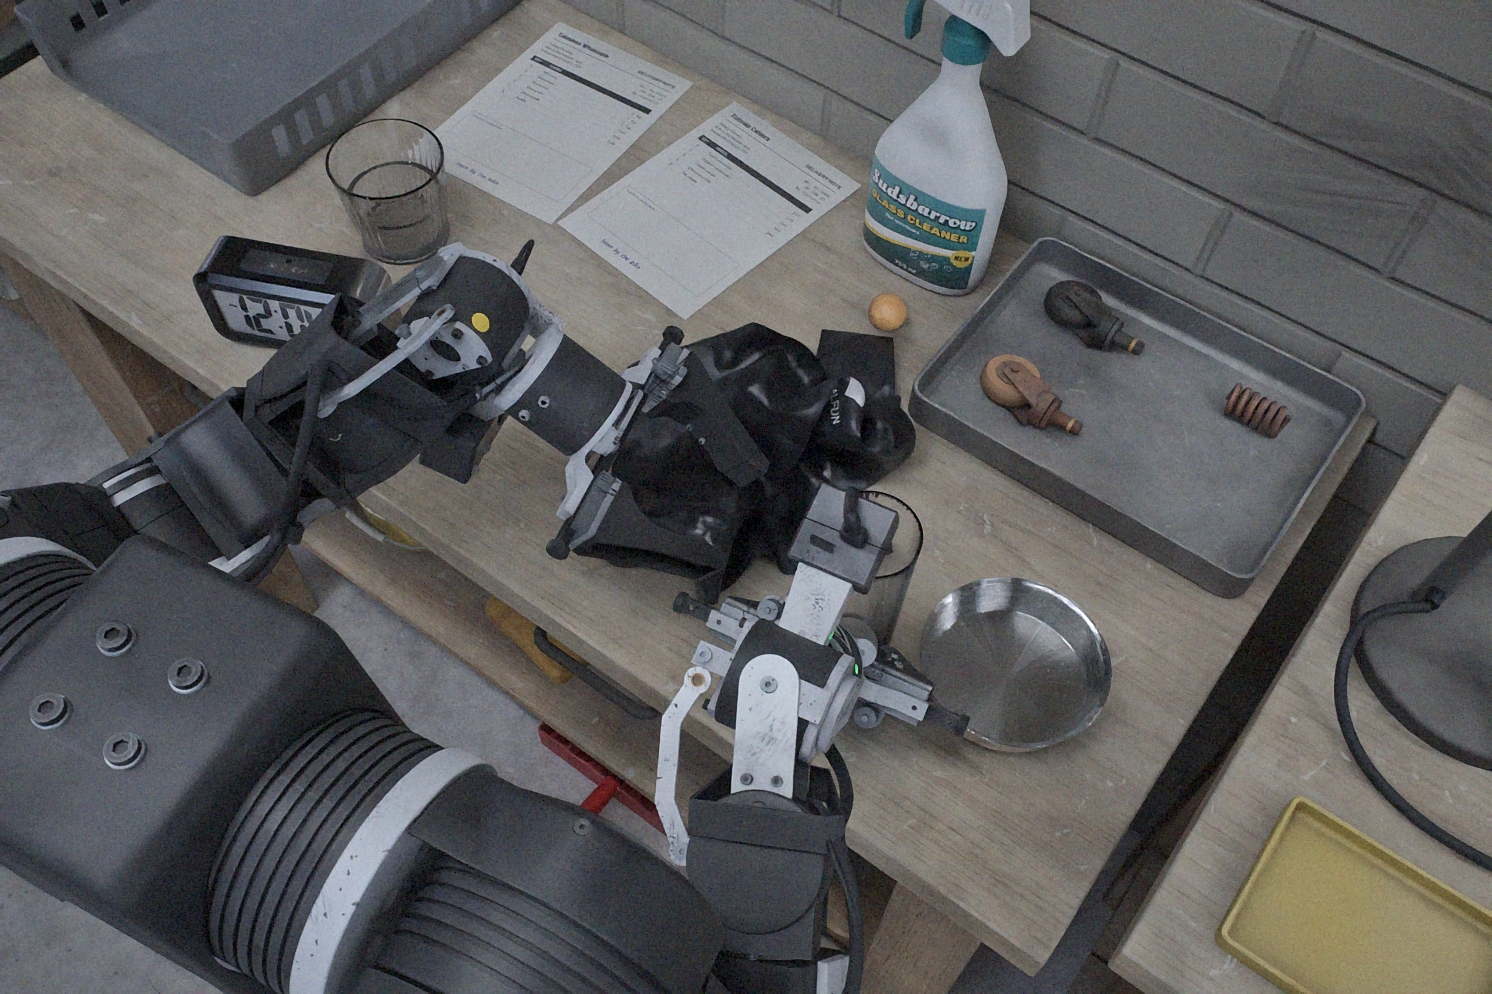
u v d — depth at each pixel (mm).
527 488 957
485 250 1081
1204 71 895
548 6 1248
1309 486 932
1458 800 774
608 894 433
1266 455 983
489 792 463
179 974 1586
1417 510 881
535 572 920
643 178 1129
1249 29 856
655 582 917
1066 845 824
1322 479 978
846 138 1147
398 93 1179
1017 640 887
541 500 952
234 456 722
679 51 1202
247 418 710
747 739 618
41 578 502
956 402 1003
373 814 444
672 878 445
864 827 827
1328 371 1006
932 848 821
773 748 616
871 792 839
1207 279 1014
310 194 1110
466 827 448
